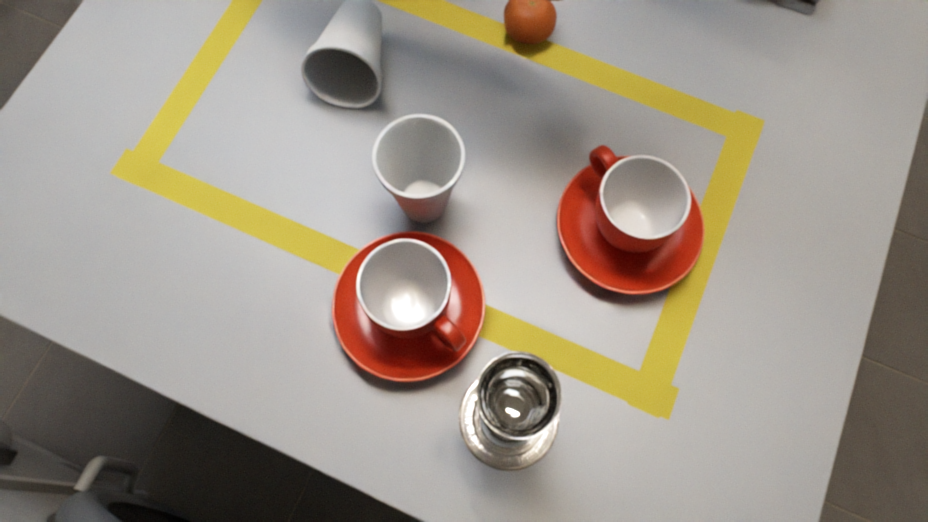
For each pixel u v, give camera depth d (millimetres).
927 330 1624
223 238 793
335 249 789
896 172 824
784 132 841
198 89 856
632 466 714
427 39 882
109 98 852
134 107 848
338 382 740
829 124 845
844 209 808
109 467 1058
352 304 754
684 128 842
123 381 1576
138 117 843
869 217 805
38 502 1025
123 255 785
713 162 827
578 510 700
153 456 1523
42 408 1556
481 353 751
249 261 784
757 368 747
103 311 764
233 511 1487
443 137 735
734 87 861
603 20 893
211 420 1549
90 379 1577
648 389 739
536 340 756
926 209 1724
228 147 831
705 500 703
